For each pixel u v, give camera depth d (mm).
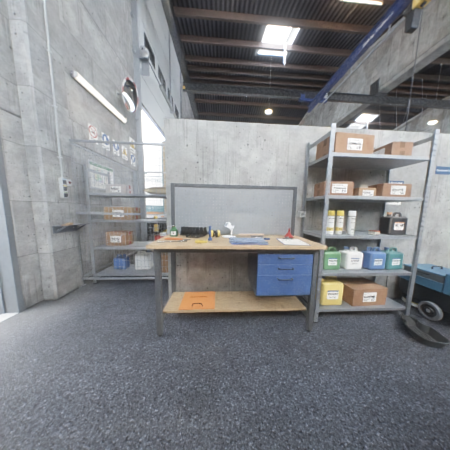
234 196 1914
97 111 2890
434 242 2209
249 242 1484
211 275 2066
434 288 1799
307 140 1938
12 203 1725
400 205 2113
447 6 5099
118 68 3460
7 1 1642
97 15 2861
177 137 1843
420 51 5779
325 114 11013
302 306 1696
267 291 1511
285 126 1902
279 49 7900
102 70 2998
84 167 2504
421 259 2228
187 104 10493
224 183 1937
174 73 7265
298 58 8761
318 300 1829
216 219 1934
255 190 1921
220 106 12942
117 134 3456
